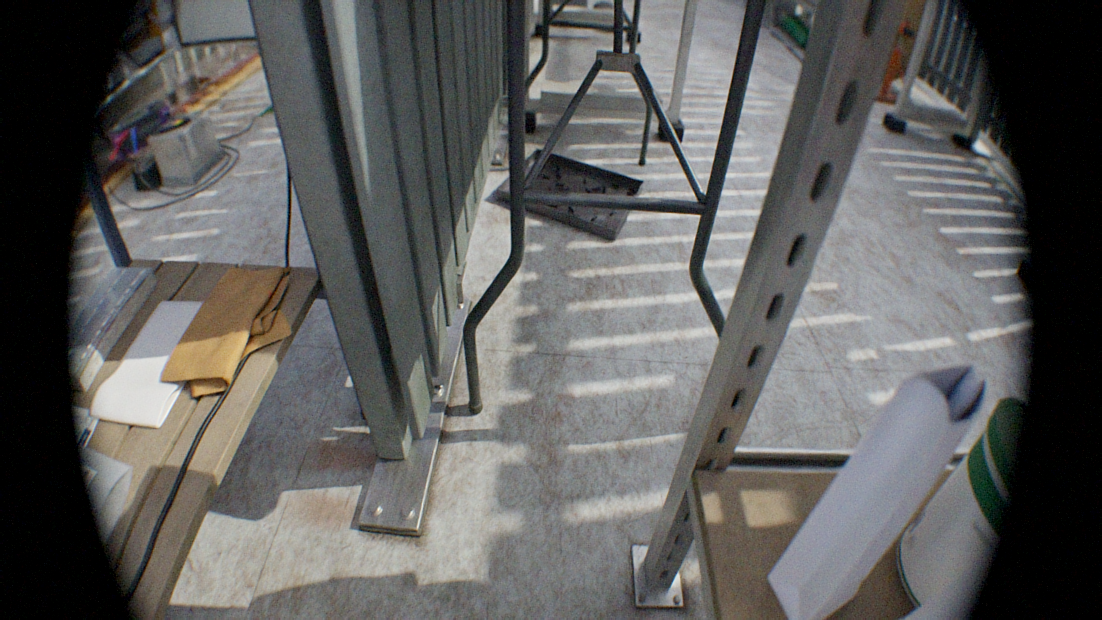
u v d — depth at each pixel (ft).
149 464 1.503
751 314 1.229
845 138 0.934
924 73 8.848
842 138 0.935
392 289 1.898
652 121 6.007
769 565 1.404
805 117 0.960
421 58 2.113
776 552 1.433
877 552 1.030
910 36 7.426
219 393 1.755
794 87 8.342
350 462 2.705
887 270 4.347
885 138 6.970
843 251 4.526
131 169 5.227
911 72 6.679
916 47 6.497
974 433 2.975
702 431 1.580
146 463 1.504
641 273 4.097
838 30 0.822
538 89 7.274
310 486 2.579
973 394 0.861
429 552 2.376
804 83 0.963
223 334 1.864
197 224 4.388
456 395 3.088
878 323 3.782
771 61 9.533
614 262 4.192
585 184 5.150
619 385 3.208
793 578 1.283
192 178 4.890
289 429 2.830
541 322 3.609
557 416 3.007
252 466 2.630
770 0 13.731
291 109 1.491
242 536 2.335
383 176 1.735
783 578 1.315
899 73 8.100
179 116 4.984
